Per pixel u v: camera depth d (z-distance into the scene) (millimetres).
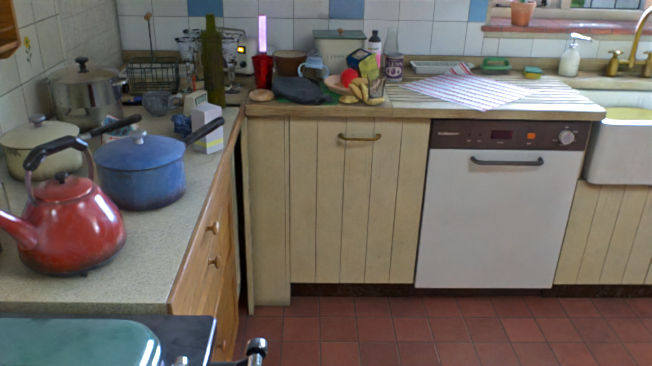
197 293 1301
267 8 2406
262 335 2204
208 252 1439
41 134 1342
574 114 1989
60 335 801
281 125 2029
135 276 1010
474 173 2111
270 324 2265
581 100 2104
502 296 2466
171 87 2143
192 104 1789
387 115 1980
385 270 2305
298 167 2099
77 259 975
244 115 1959
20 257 994
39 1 1692
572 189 2147
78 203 978
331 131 2040
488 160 2089
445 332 2241
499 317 2333
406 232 2228
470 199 2159
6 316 926
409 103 2015
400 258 2281
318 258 2275
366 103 2004
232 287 1951
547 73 2475
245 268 2626
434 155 2077
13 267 1027
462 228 2214
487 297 2458
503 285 2337
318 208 2175
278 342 2169
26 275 1005
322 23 2437
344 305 2387
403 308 2377
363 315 2329
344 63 2276
